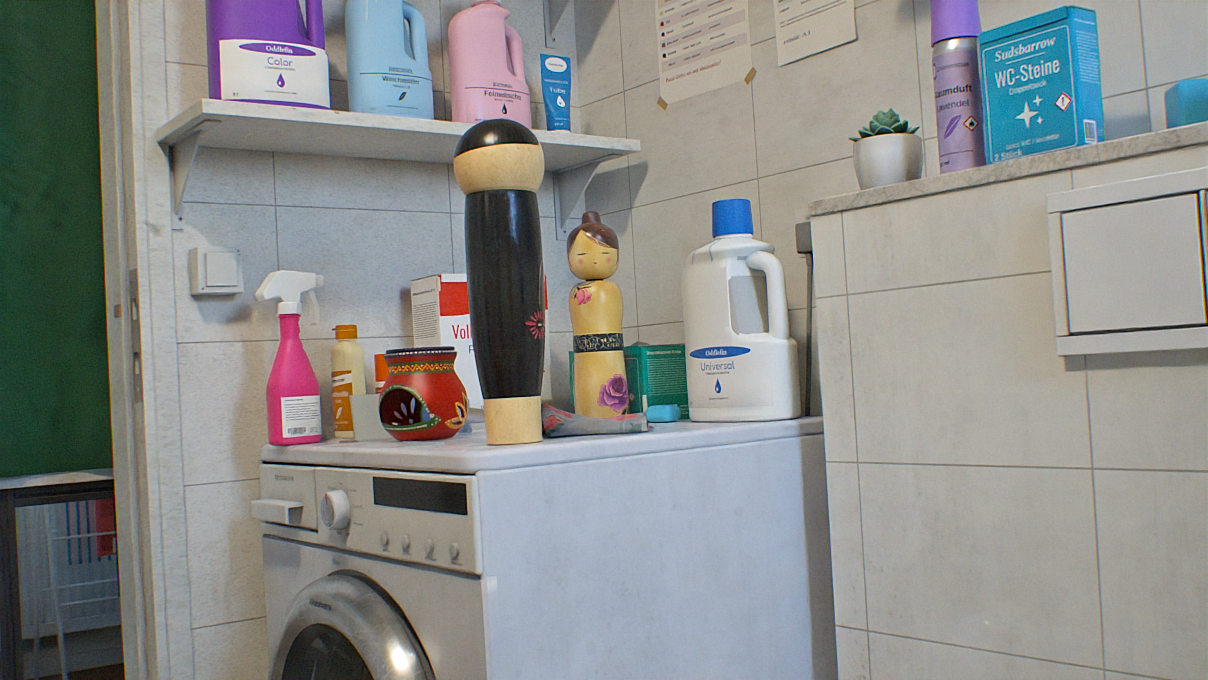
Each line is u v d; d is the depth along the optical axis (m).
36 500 1.890
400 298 1.852
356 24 1.693
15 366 1.860
